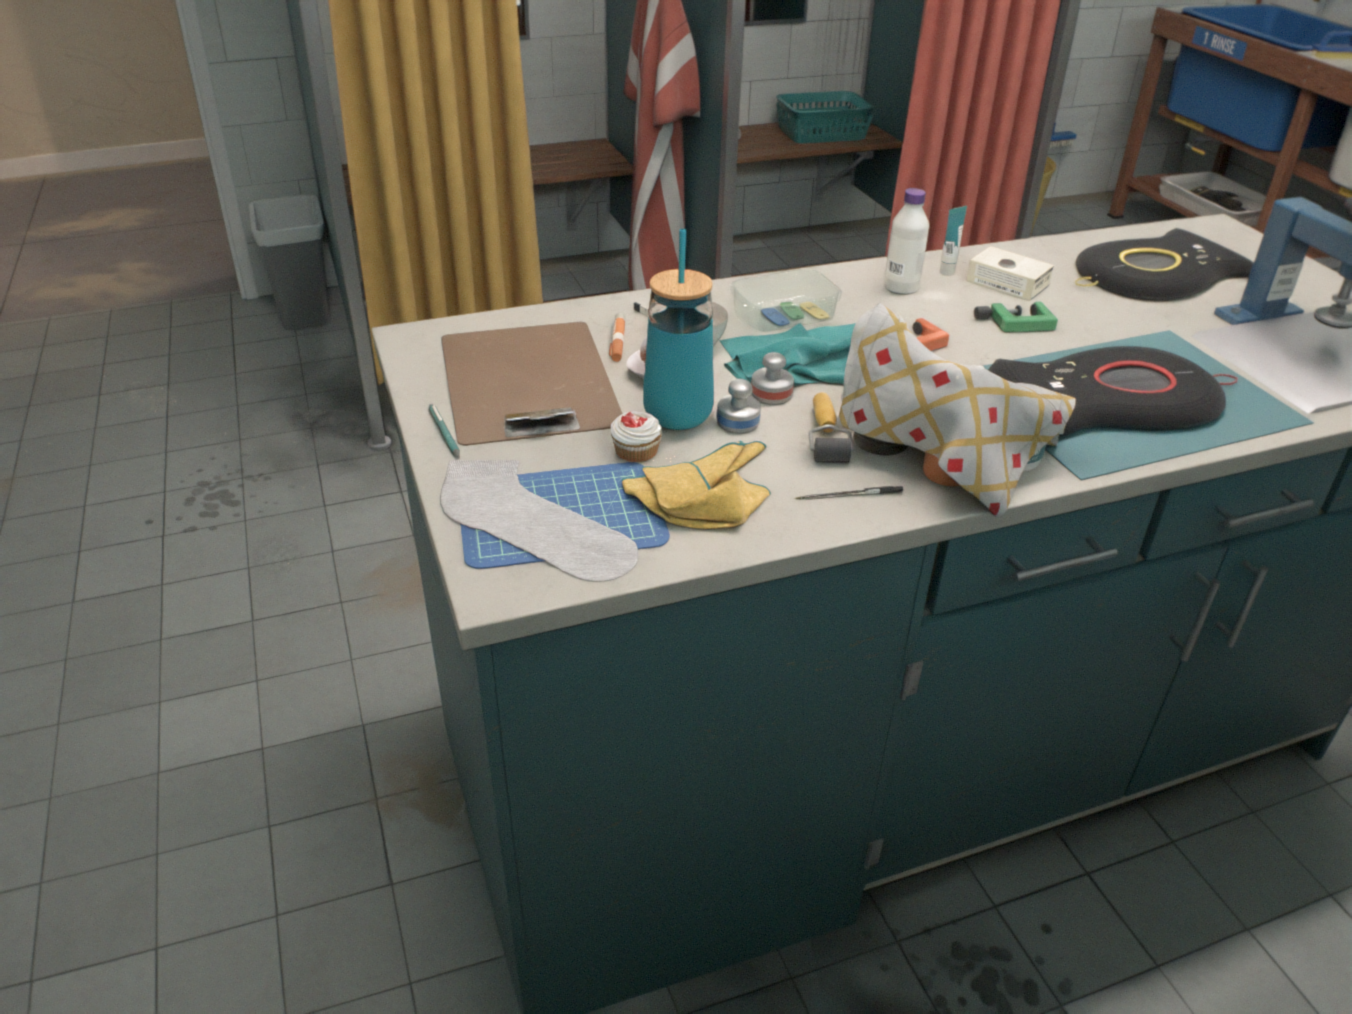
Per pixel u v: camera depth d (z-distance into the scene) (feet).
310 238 11.154
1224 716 6.274
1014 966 5.925
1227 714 6.273
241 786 6.797
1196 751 6.404
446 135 8.450
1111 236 6.754
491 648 3.930
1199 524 5.058
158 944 5.898
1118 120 15.220
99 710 7.272
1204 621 5.573
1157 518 4.944
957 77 9.852
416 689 7.516
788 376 5.018
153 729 7.153
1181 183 14.300
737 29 8.844
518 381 5.093
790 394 5.009
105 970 5.760
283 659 7.716
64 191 15.044
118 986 5.689
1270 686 6.268
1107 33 14.330
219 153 11.334
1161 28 13.393
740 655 4.430
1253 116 12.678
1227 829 6.690
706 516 4.203
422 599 8.268
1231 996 5.787
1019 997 5.777
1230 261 6.277
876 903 6.236
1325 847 6.585
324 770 6.921
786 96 12.970
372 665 7.692
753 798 5.049
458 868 6.362
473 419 4.815
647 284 11.037
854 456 4.664
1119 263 6.187
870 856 5.695
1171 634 5.529
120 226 14.031
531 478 4.459
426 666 7.699
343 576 8.467
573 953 5.281
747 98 13.113
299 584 8.377
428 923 6.064
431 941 5.974
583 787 4.567
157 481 9.434
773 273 6.160
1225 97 13.004
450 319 5.614
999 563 4.687
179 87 15.625
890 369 4.408
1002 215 10.967
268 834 6.513
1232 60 12.480
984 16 9.482
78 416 10.266
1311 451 4.926
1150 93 13.979
